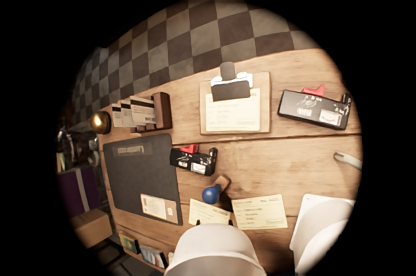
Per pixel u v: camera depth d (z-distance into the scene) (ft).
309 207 0.755
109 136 1.495
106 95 6.352
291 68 0.709
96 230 1.603
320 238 0.548
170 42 4.441
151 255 1.431
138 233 1.548
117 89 5.921
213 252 0.260
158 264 1.409
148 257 1.467
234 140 0.915
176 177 1.153
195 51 4.122
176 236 1.271
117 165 1.488
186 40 4.187
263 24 3.198
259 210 0.901
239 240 0.363
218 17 3.645
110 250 7.003
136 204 1.444
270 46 3.251
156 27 4.595
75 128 1.977
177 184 1.161
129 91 5.586
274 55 0.733
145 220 1.435
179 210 1.190
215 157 0.955
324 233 0.539
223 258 0.245
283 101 0.689
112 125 1.442
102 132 1.414
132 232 1.600
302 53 0.668
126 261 4.648
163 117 1.002
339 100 0.629
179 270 0.236
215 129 0.891
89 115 7.349
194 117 1.007
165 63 4.643
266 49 3.306
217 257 0.247
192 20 3.989
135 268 4.626
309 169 0.748
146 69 5.040
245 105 0.793
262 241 0.924
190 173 1.095
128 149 1.360
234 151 0.920
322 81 0.652
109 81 6.130
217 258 0.245
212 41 3.852
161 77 4.794
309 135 0.728
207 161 0.924
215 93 0.831
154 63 4.843
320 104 0.617
